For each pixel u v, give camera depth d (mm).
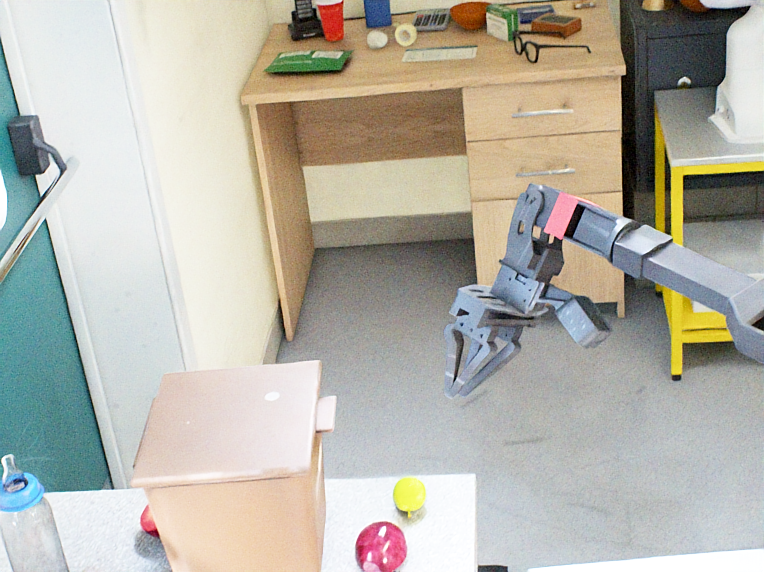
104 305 2536
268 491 1244
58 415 2449
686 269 1165
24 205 2344
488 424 3154
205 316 2815
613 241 1209
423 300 3732
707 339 3162
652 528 2753
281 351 3567
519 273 1288
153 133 2496
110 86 2316
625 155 3735
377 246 4069
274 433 1281
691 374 3248
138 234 2455
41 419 2363
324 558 1380
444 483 1471
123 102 2329
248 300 3263
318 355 3527
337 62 3319
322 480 1395
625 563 1506
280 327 3624
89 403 2625
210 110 2979
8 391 2221
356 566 1363
